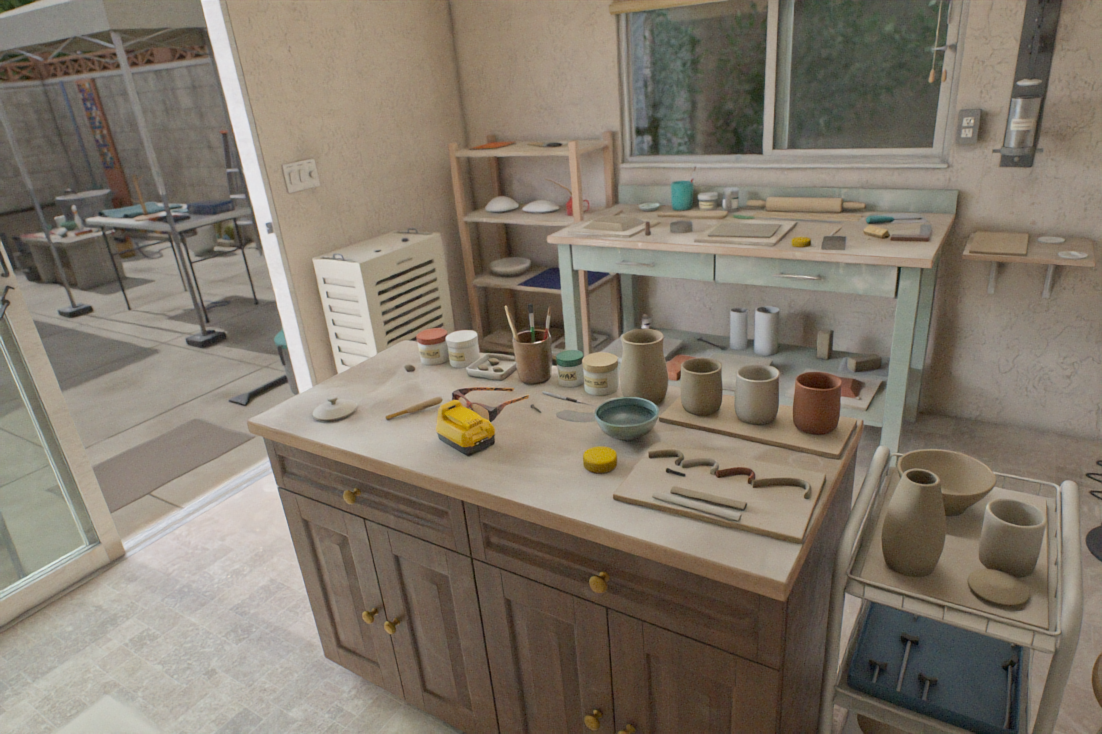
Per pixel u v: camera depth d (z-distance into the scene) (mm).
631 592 1254
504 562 1404
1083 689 1799
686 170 3303
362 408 1693
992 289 2811
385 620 1746
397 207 3556
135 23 4151
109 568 2626
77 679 2132
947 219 2686
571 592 1329
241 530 2771
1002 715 1258
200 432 3586
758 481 1230
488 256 4144
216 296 5914
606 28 3250
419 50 3519
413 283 3244
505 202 3638
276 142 2932
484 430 1454
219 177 7698
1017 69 2506
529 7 3413
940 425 3025
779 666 1127
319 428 1616
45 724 1988
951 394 3051
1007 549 1172
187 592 2457
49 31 4390
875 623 1477
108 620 2361
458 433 1437
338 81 3143
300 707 1964
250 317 5297
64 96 8440
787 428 1408
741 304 3411
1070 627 1045
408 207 3619
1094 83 2415
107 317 5631
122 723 1967
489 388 1680
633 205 3440
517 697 1562
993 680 1325
